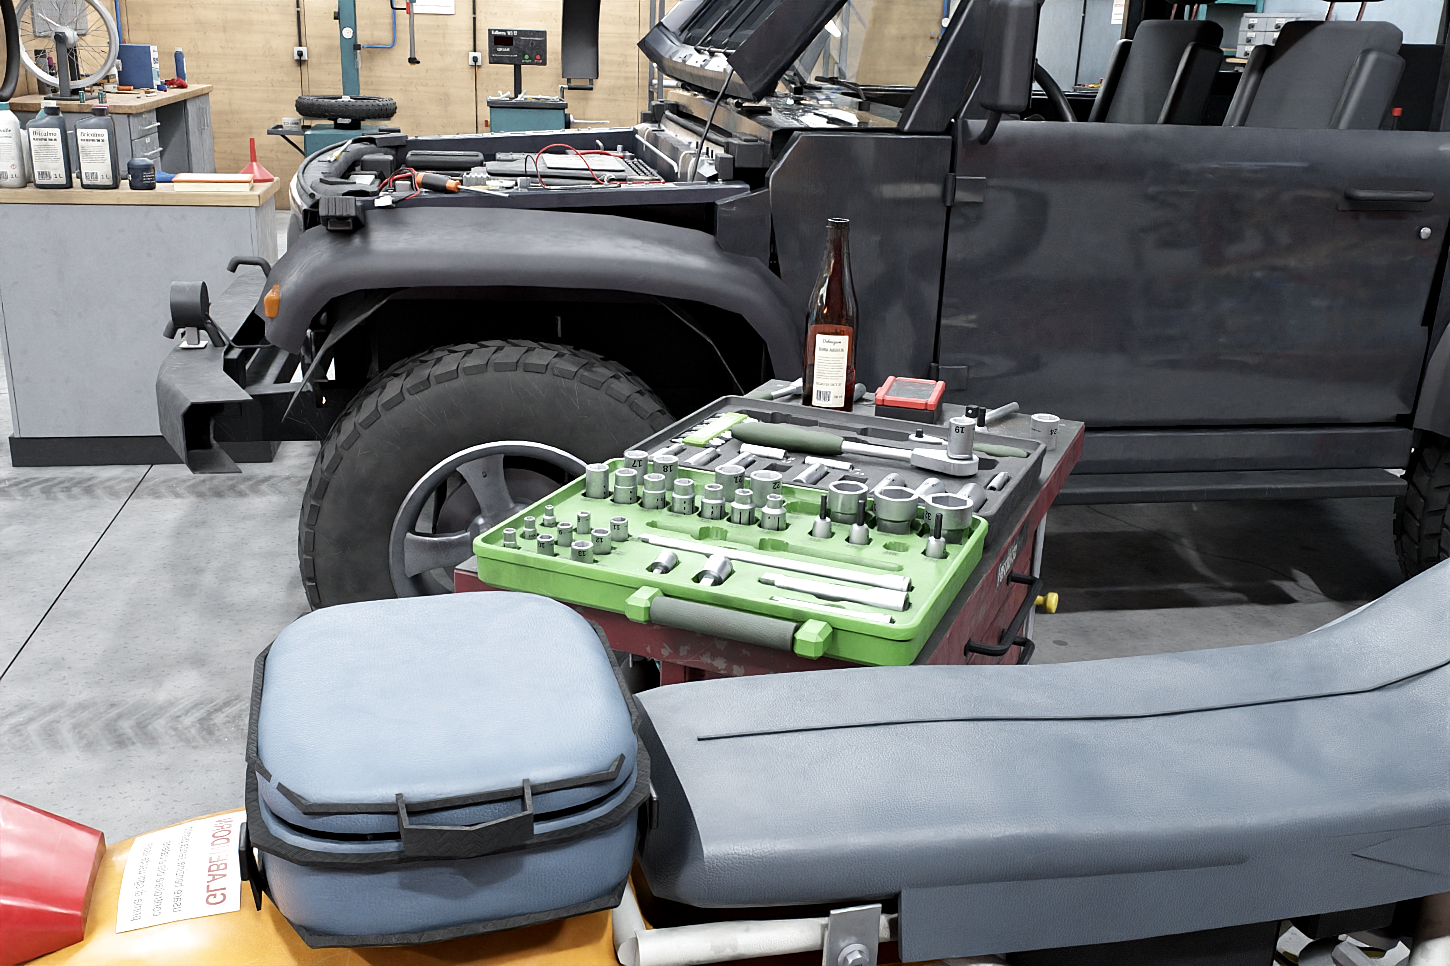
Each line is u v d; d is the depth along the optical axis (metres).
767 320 2.539
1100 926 0.795
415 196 2.597
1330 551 3.963
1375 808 0.828
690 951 0.738
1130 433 2.904
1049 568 3.758
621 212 2.717
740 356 3.033
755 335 2.863
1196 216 2.770
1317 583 3.723
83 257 4.086
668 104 3.782
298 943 0.698
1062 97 2.904
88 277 4.106
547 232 2.535
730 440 1.531
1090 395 2.851
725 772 0.774
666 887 0.744
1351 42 3.011
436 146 3.817
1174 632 3.381
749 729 0.822
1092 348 2.814
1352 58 2.995
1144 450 2.919
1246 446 2.959
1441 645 0.974
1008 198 2.682
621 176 3.089
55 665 3.001
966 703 0.880
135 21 9.334
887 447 1.533
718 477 1.335
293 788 0.643
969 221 2.691
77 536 3.729
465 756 0.659
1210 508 4.291
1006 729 0.851
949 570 1.157
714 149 2.951
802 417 1.632
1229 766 0.842
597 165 3.208
